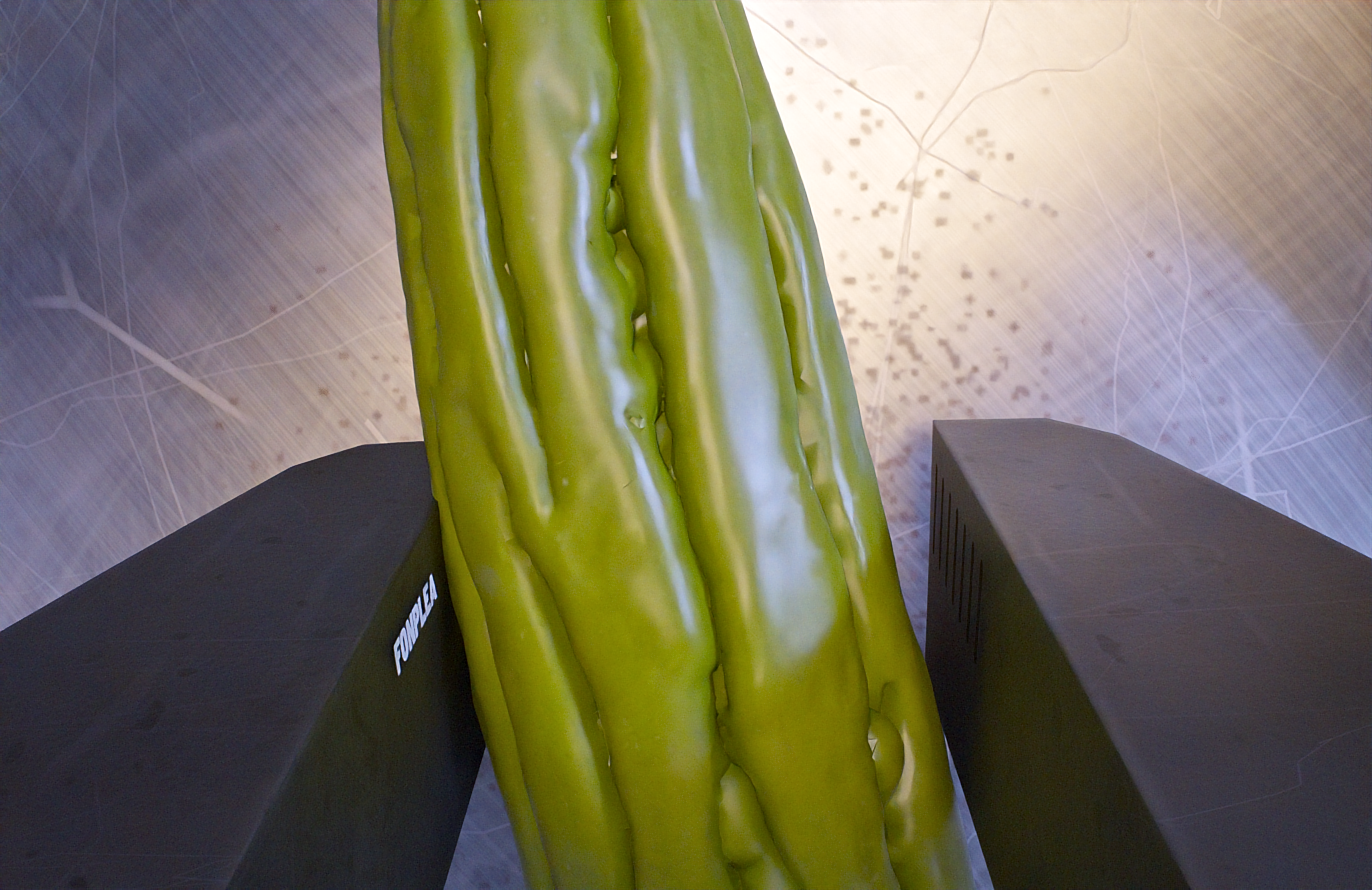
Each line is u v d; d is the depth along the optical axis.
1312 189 0.106
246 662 0.063
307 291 0.114
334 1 0.112
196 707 0.058
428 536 0.082
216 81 0.114
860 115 0.109
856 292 0.110
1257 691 0.055
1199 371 0.108
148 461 0.117
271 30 0.113
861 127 0.109
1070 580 0.068
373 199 0.113
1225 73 0.106
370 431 0.115
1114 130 0.108
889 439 0.111
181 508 0.117
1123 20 0.107
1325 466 0.108
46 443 0.118
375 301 0.114
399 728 0.072
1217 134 0.107
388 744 0.069
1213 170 0.107
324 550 0.078
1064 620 0.064
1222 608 0.064
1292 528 0.074
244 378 0.115
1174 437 0.109
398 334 0.114
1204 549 0.072
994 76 0.108
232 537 0.081
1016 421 0.097
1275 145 0.106
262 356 0.115
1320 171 0.106
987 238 0.109
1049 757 0.063
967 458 0.089
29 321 0.117
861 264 0.110
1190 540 0.073
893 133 0.109
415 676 0.077
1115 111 0.107
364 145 0.113
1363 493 0.108
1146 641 0.061
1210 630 0.062
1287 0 0.105
